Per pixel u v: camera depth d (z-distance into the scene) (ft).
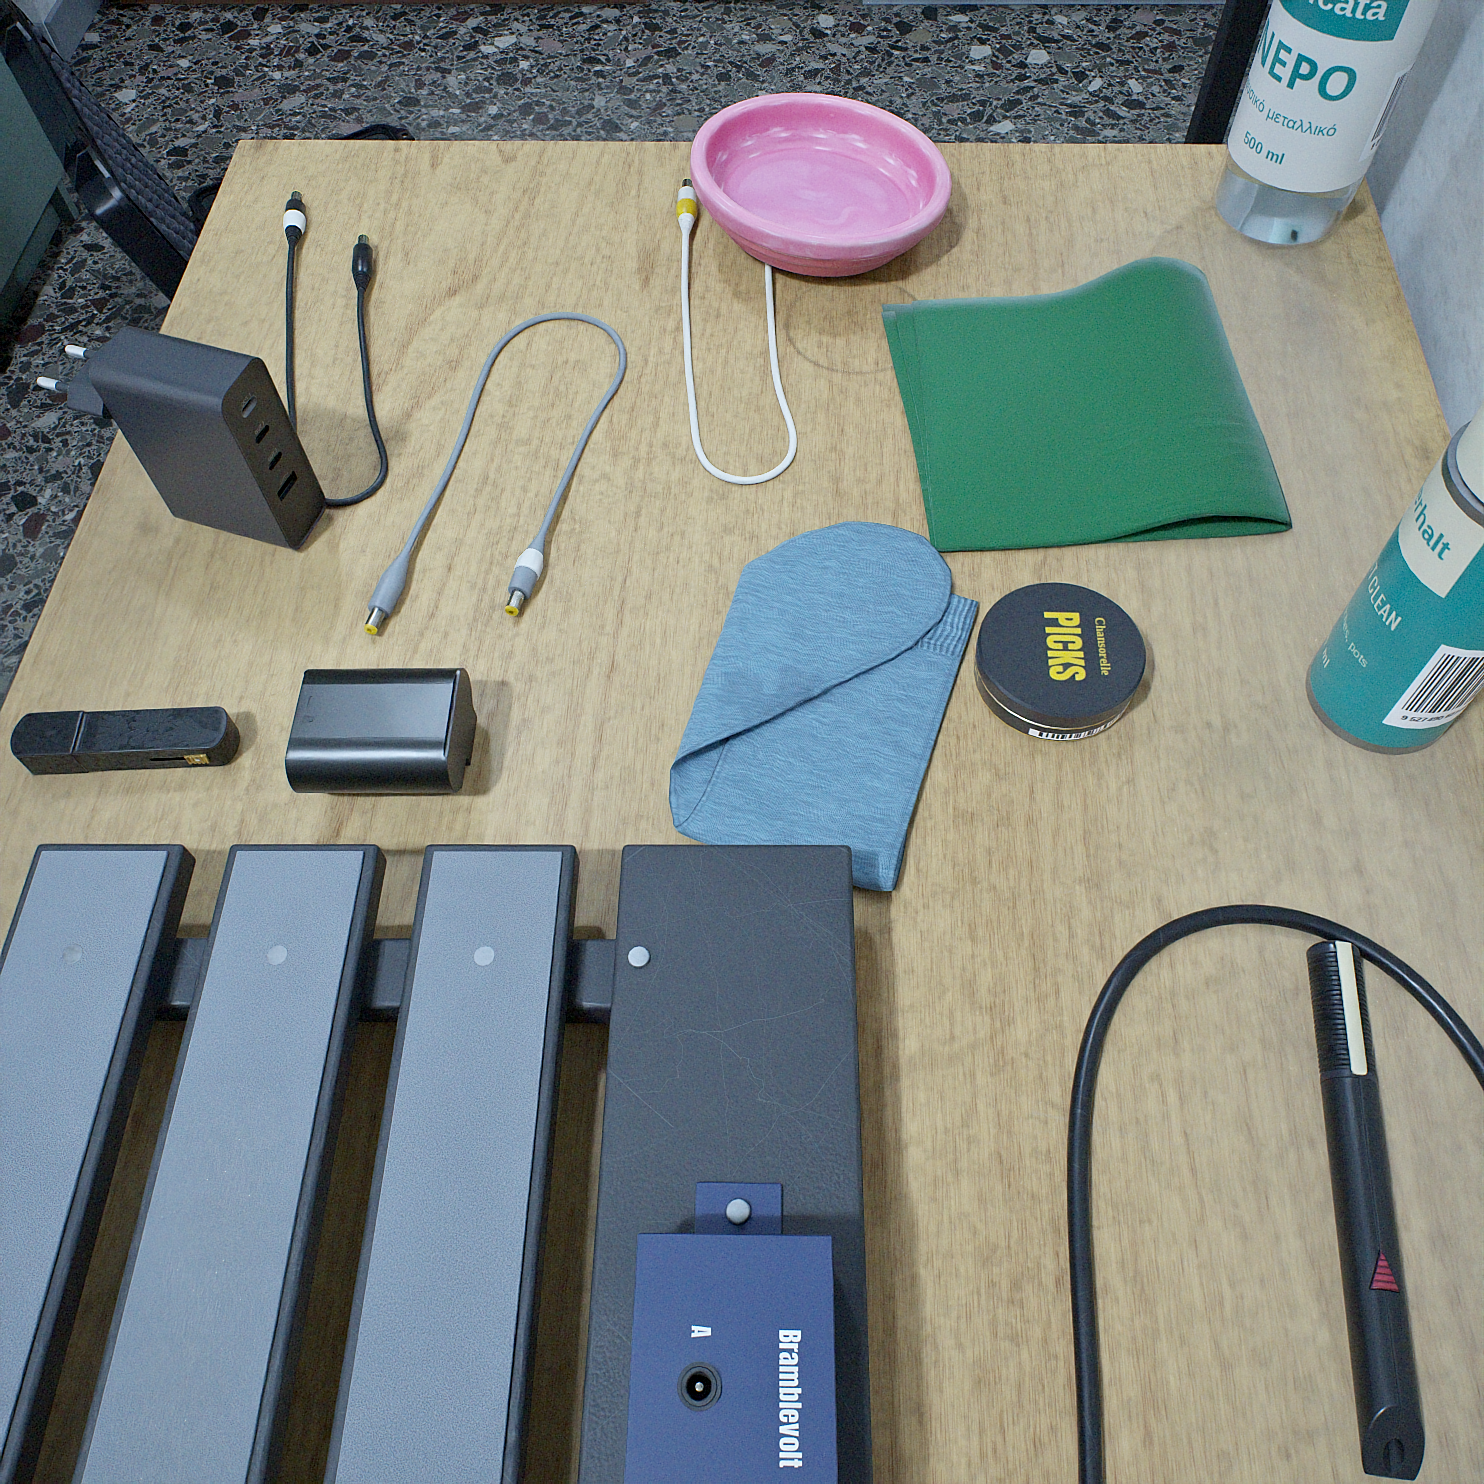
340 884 1.332
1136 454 1.723
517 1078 1.219
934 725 1.538
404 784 1.439
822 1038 1.236
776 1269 1.044
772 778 1.497
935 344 1.875
